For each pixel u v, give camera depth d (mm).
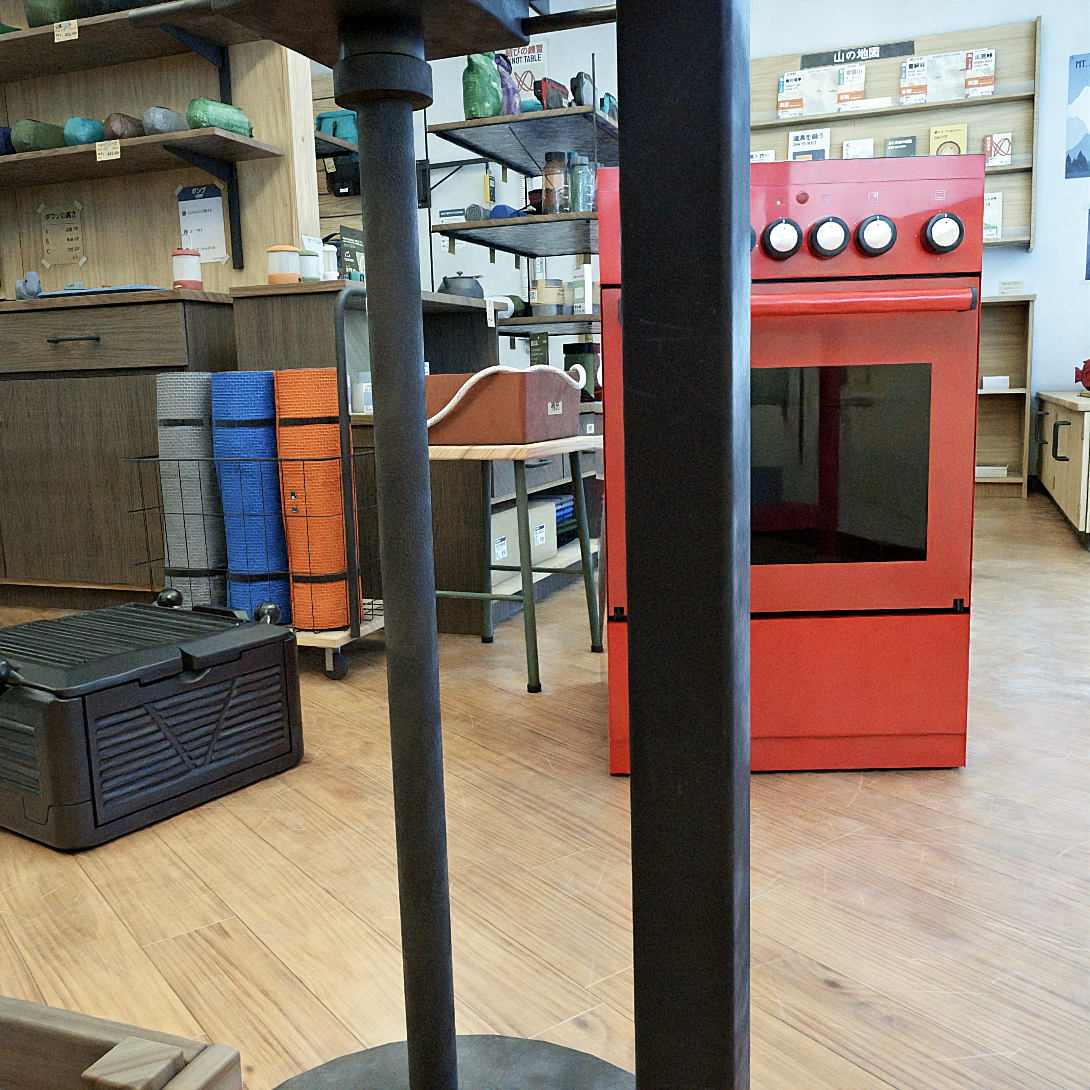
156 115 2730
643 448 266
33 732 1311
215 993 1011
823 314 1379
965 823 1338
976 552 3305
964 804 1397
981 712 1768
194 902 1193
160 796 1409
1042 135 4681
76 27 2710
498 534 2537
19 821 1362
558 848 1302
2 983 1040
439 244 5761
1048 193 4707
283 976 1037
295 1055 913
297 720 1599
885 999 969
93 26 2709
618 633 1491
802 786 1474
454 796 1477
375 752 1664
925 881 1190
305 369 2006
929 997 970
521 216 3466
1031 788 1443
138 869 1280
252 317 2497
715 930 279
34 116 3184
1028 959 1027
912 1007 955
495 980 1019
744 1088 301
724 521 262
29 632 1567
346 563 2086
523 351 5687
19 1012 280
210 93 2961
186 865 1287
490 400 1925
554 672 2090
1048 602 2575
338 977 1032
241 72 2917
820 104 4914
